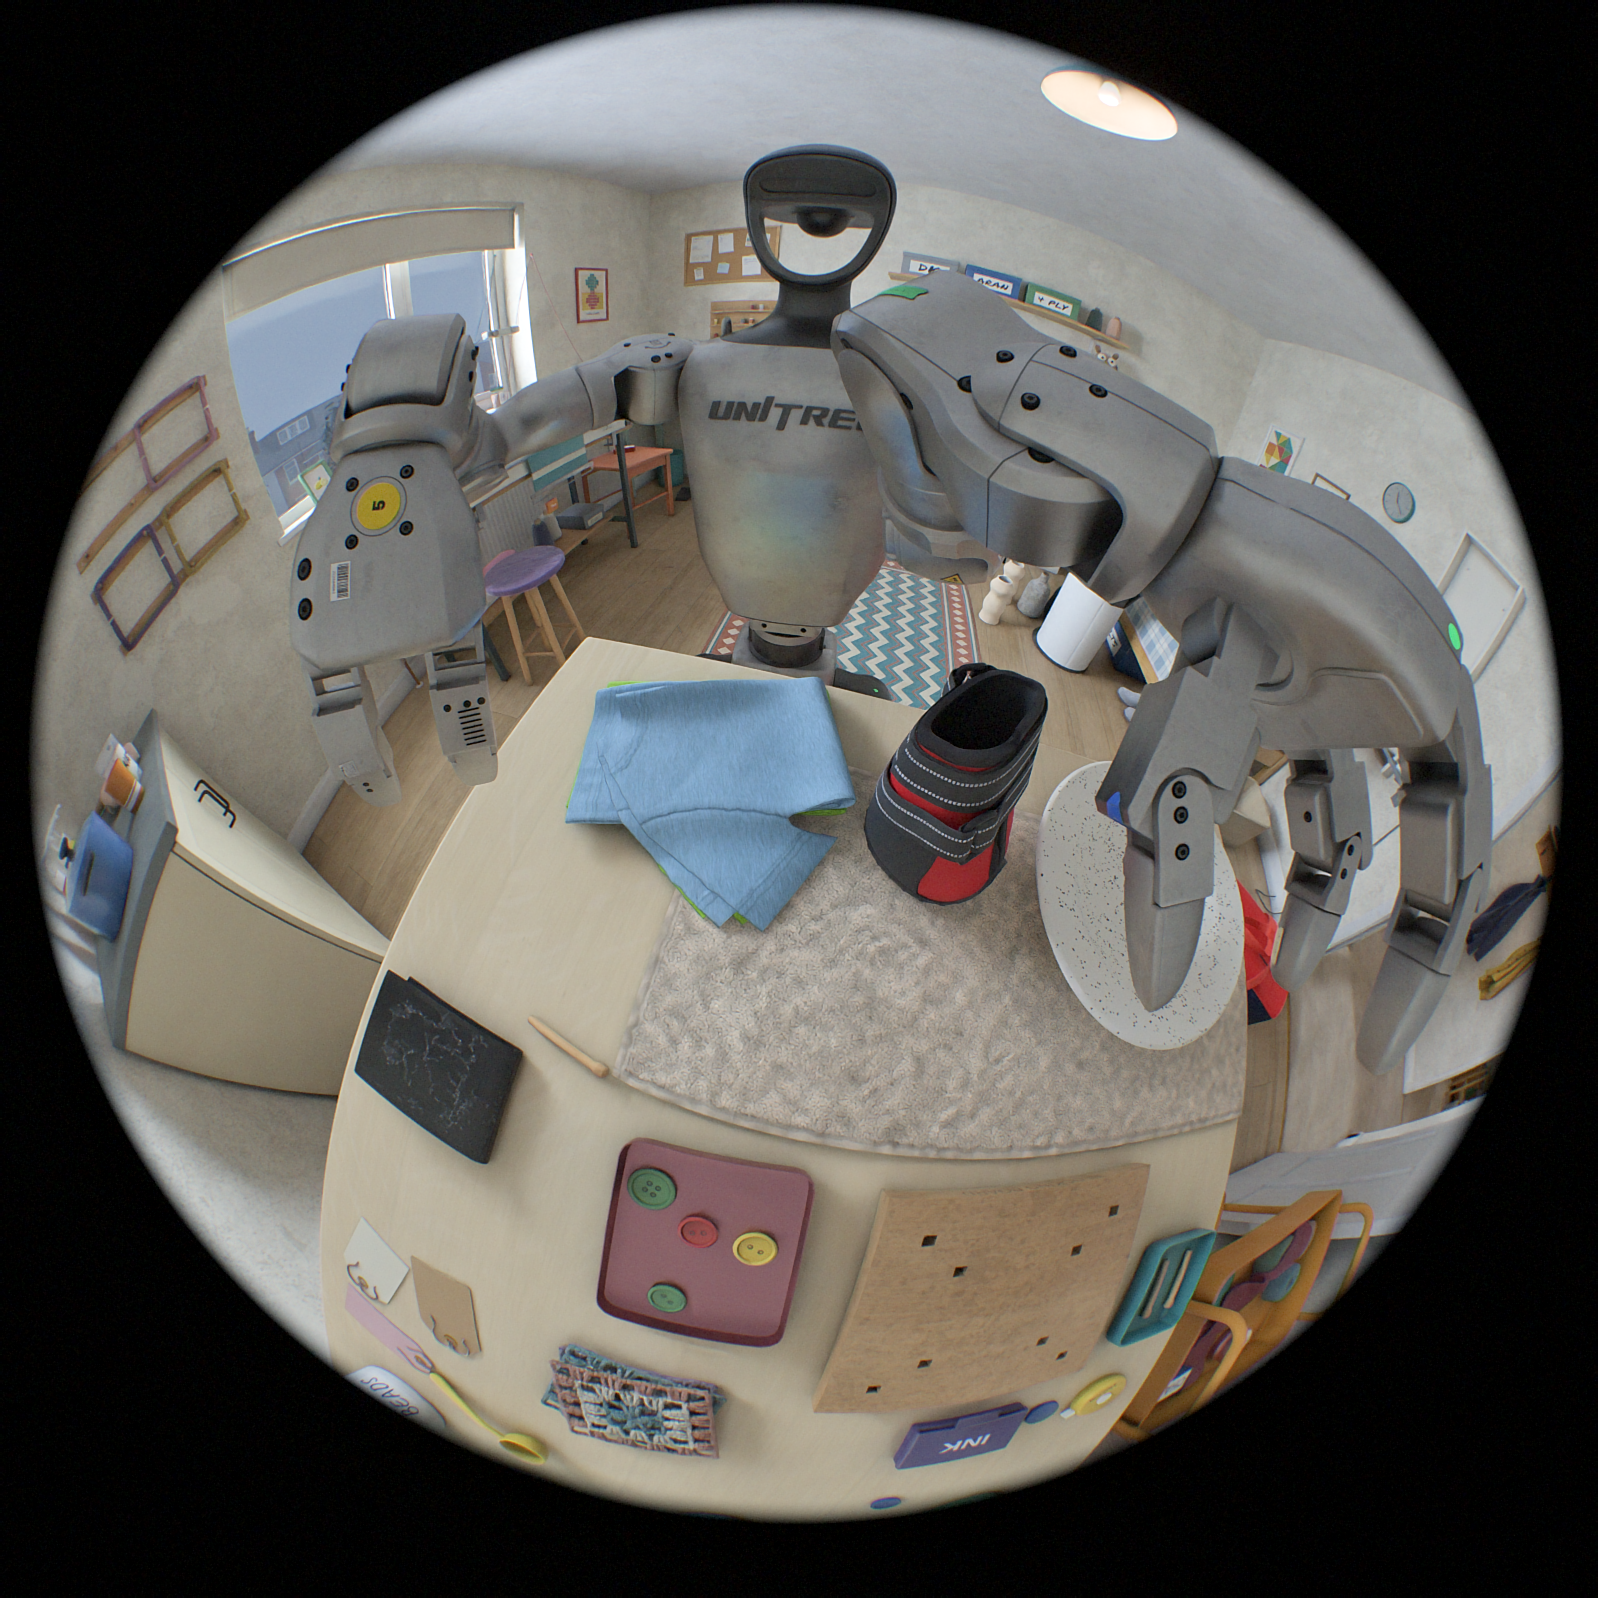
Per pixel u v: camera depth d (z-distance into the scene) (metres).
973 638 1.837
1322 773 0.071
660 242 1.322
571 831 0.280
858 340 0.077
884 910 0.261
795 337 0.228
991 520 0.091
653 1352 0.074
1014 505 0.079
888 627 1.817
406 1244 0.075
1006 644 1.853
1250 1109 0.620
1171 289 0.769
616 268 1.299
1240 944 0.204
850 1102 0.192
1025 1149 0.169
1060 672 1.781
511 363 1.297
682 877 0.260
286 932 0.383
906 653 1.724
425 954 0.212
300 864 0.757
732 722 0.321
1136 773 0.073
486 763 0.183
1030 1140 0.172
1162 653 1.345
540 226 0.688
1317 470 0.720
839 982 0.233
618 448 1.663
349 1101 0.129
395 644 0.111
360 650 0.102
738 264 1.476
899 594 1.989
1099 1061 0.199
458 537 0.115
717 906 0.250
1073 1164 0.160
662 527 2.312
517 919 0.239
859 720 0.356
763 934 0.248
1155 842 0.069
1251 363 0.824
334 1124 0.112
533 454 1.115
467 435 0.151
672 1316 0.096
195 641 0.382
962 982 0.235
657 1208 0.142
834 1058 0.207
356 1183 0.089
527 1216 0.125
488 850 0.263
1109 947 0.236
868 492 0.315
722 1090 0.193
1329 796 0.063
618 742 0.305
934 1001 0.228
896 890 0.269
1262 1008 0.686
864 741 0.343
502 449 0.227
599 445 2.135
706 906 0.250
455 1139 0.136
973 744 0.261
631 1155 0.162
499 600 1.508
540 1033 0.200
